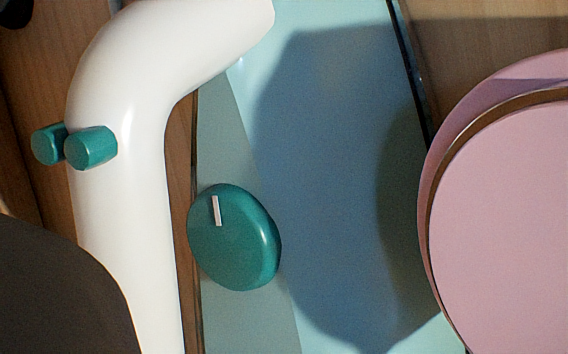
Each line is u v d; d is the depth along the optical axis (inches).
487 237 10.59
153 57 12.11
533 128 9.84
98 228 12.23
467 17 14.47
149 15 12.33
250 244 14.01
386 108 14.59
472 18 14.43
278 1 13.69
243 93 13.66
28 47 21.14
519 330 10.72
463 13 14.49
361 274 14.39
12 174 22.26
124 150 11.98
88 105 11.93
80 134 11.60
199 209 14.44
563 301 10.27
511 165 10.13
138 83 11.98
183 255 20.19
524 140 9.94
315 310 14.29
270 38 13.63
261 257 13.96
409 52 14.95
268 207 13.96
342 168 14.12
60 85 20.88
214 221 14.32
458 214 10.72
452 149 10.68
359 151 14.21
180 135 19.09
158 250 12.53
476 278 10.85
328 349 14.43
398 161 14.71
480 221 10.58
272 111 13.69
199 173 14.61
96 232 12.27
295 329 14.42
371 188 14.34
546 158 9.86
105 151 11.73
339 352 14.42
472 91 10.67
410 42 14.88
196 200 14.43
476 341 11.13
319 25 13.91
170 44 12.26
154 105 12.14
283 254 14.11
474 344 11.16
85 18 19.70
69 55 20.38
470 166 10.43
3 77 22.04
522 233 10.31
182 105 18.78
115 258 12.32
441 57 14.96
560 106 9.58
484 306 10.91
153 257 12.48
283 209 13.96
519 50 14.13
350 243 14.26
